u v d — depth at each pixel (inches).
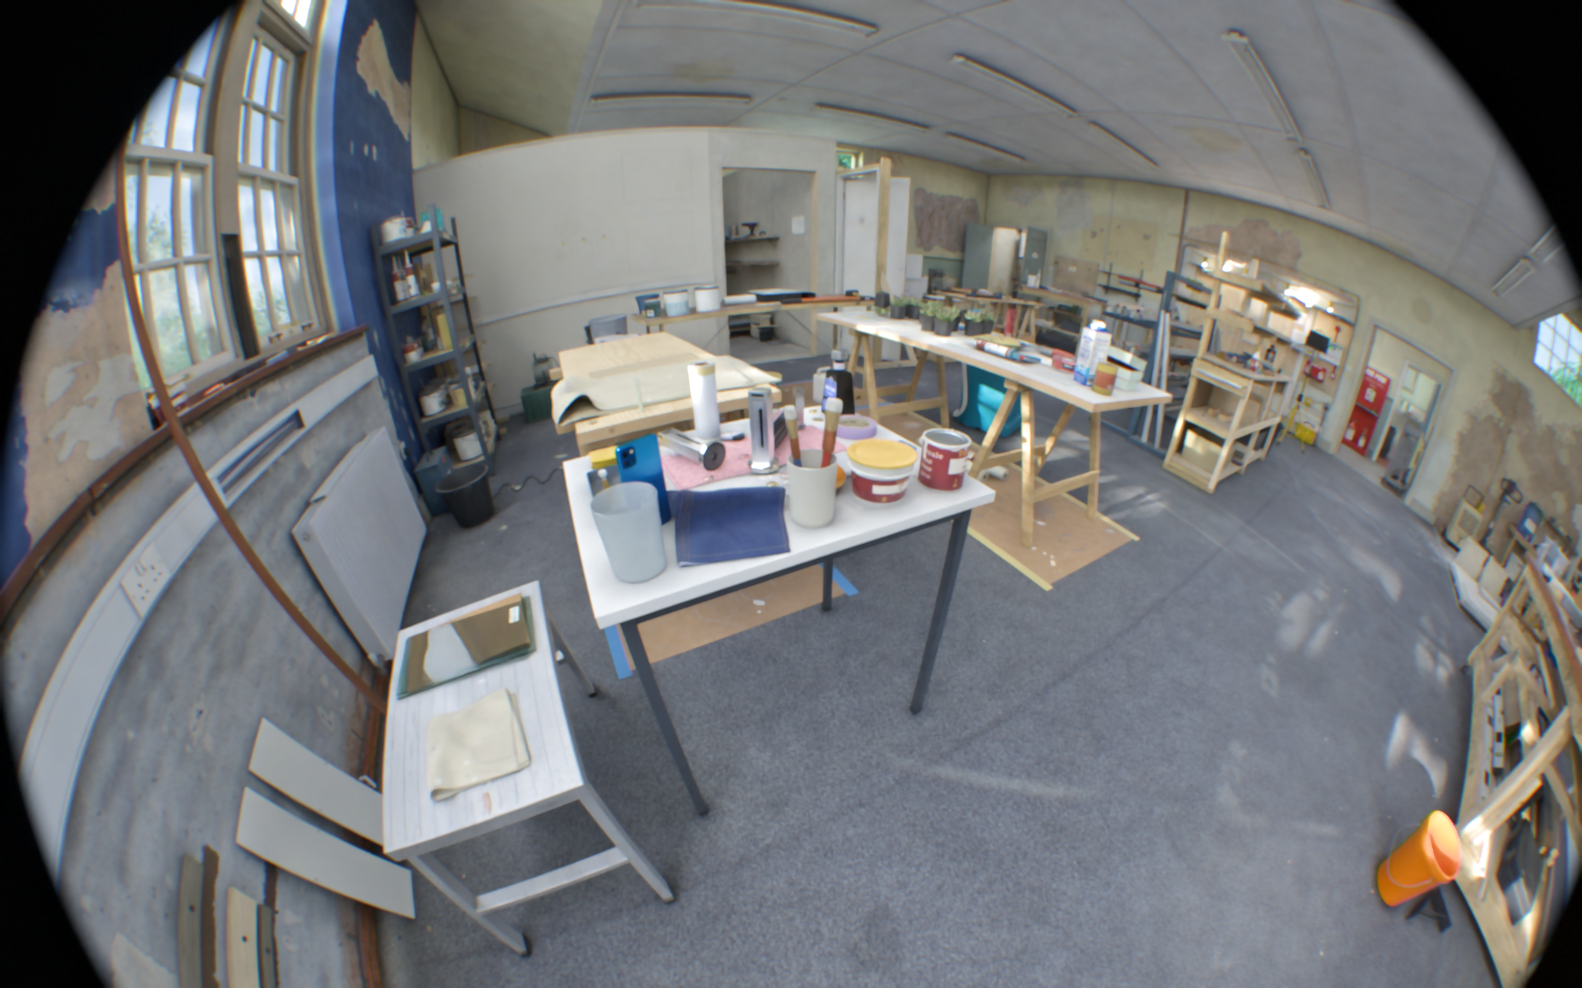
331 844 25.30
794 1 65.82
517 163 96.39
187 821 10.55
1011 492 96.88
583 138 101.49
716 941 33.59
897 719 53.07
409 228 66.79
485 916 26.64
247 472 27.18
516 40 68.57
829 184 149.21
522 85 102.94
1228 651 59.06
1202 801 40.82
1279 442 151.85
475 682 31.46
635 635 27.31
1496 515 67.19
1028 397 69.04
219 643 20.60
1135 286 108.07
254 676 24.79
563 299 132.09
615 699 54.49
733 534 29.84
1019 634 63.66
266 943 12.11
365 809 32.37
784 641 62.85
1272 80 36.98
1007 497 95.02
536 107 125.10
